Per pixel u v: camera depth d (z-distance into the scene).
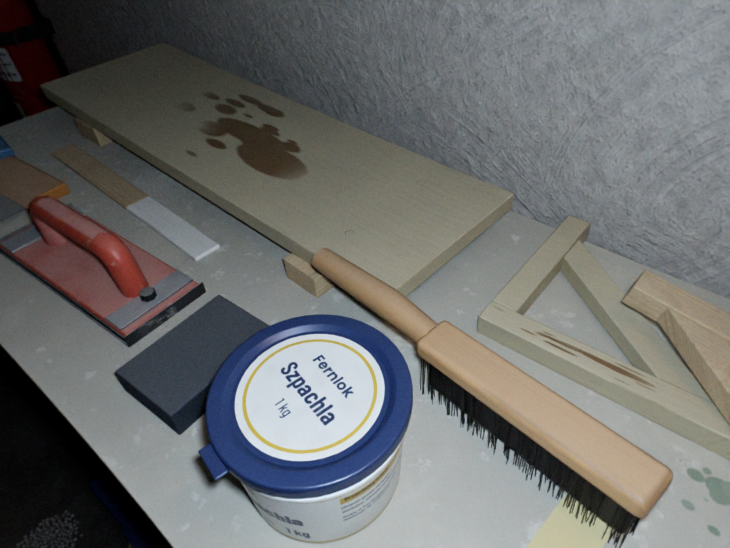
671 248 0.523
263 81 0.816
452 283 0.521
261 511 0.356
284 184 0.581
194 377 0.432
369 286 0.430
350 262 0.458
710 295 0.492
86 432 0.435
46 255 0.568
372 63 0.650
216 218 0.617
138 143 0.656
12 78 1.237
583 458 0.328
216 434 0.322
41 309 0.533
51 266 0.556
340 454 0.311
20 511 1.175
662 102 0.462
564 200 0.570
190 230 0.595
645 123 0.478
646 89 0.464
